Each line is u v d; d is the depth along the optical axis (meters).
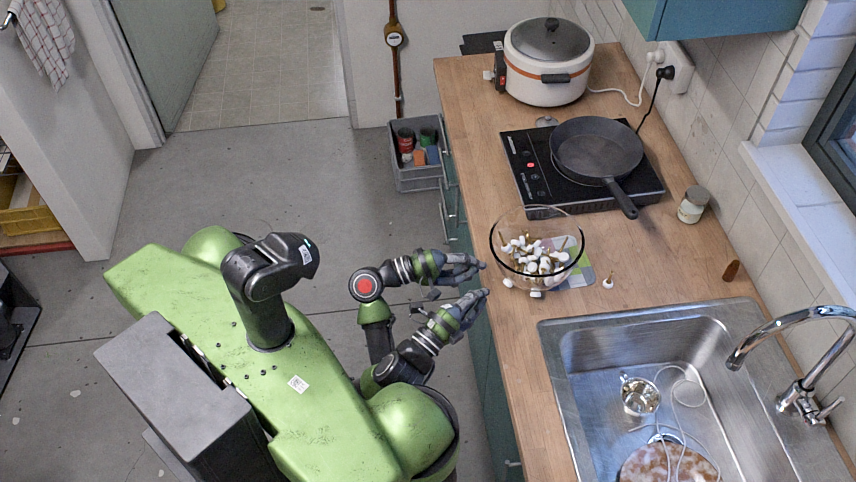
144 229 2.875
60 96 2.487
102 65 2.842
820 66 1.295
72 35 2.507
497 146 1.825
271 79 3.550
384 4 2.792
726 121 1.548
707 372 1.518
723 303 1.473
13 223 2.756
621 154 1.703
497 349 1.432
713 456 1.427
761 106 1.404
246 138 3.251
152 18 3.025
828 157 1.375
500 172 1.758
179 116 3.344
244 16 3.957
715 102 1.588
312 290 2.649
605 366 1.558
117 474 2.179
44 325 2.562
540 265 1.457
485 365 1.946
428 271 1.351
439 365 2.421
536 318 1.459
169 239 2.836
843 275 1.223
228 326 0.937
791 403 1.277
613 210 1.663
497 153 1.806
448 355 2.448
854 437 1.227
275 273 0.814
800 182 1.379
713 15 1.231
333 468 0.802
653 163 1.771
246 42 3.780
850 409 1.230
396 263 1.357
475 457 2.197
